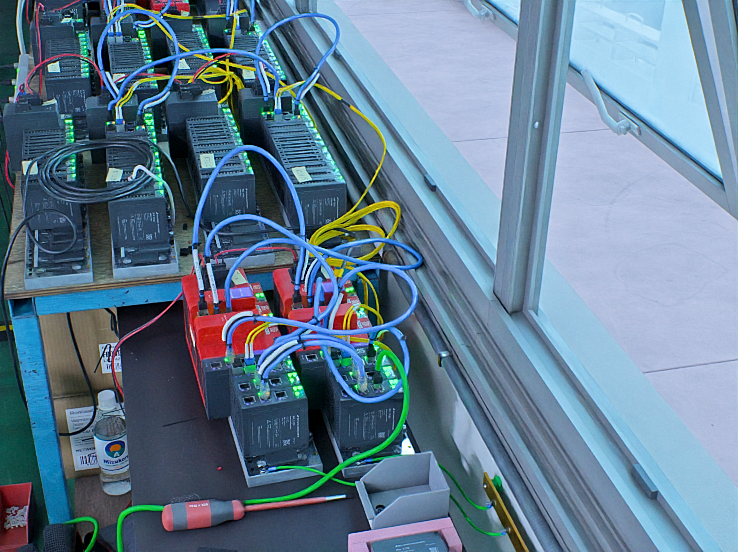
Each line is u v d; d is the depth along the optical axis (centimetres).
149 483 139.4
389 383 142.7
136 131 193.0
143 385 158.7
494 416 130.4
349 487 139.5
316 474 141.4
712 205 283.4
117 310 177.5
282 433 141.2
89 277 164.2
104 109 195.4
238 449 144.2
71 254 167.8
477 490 142.6
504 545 133.8
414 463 137.2
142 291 167.9
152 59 255.3
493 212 180.8
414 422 172.5
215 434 148.8
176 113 199.0
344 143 203.1
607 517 109.5
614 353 143.5
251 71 223.4
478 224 174.8
